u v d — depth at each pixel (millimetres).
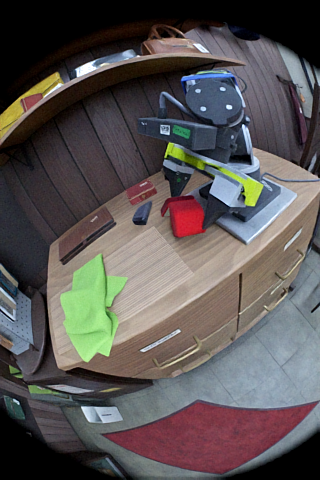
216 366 872
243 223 318
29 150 310
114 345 253
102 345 254
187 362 599
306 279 986
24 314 409
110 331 256
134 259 355
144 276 320
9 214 378
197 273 295
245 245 299
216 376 826
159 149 548
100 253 406
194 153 222
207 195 378
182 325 337
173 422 639
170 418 669
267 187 341
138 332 259
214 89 117
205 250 320
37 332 392
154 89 381
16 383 398
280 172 407
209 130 138
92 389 524
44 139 324
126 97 369
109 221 442
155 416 699
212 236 335
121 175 547
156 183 539
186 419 643
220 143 198
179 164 278
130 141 486
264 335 890
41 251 534
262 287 454
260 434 329
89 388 501
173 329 330
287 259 448
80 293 294
